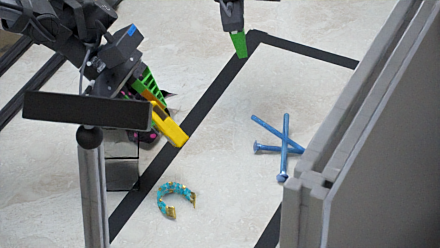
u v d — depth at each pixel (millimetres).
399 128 1242
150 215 2026
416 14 1255
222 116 2227
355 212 1152
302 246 1101
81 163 1203
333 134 1111
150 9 2489
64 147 2156
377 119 1124
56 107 1158
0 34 3917
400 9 1262
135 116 1150
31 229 1997
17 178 2092
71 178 2093
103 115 1153
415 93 1270
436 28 1276
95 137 1177
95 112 1154
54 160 2129
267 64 2351
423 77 1288
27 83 2263
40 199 2052
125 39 1932
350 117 1140
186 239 1984
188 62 2352
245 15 2477
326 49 2390
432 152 1501
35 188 2073
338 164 1075
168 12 2482
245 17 2471
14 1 1909
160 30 2433
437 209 1699
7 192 2064
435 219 1709
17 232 1991
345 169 1070
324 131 1109
